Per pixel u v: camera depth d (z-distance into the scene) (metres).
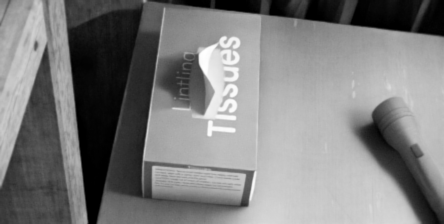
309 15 1.131
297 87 0.991
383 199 0.896
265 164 0.913
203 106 0.866
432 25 1.142
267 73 1.001
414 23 1.091
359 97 0.989
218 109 0.865
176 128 0.844
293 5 1.089
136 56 1.001
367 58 1.032
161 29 0.934
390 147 0.944
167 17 0.947
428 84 1.013
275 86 0.989
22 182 0.683
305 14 1.118
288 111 0.965
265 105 0.968
